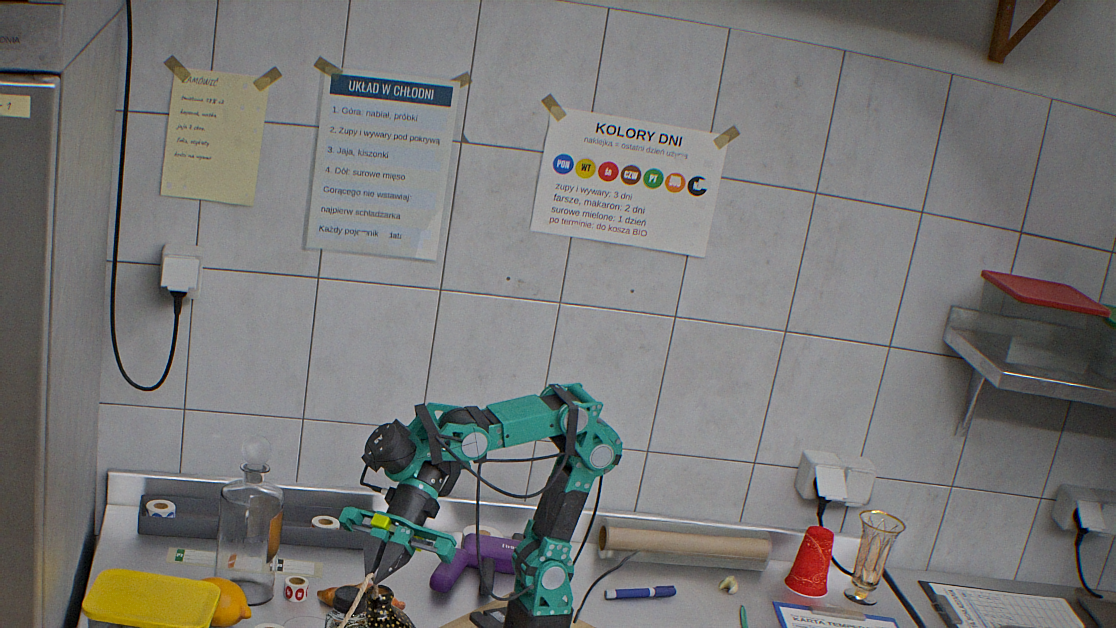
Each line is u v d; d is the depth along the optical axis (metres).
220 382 2.448
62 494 1.978
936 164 2.301
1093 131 2.272
